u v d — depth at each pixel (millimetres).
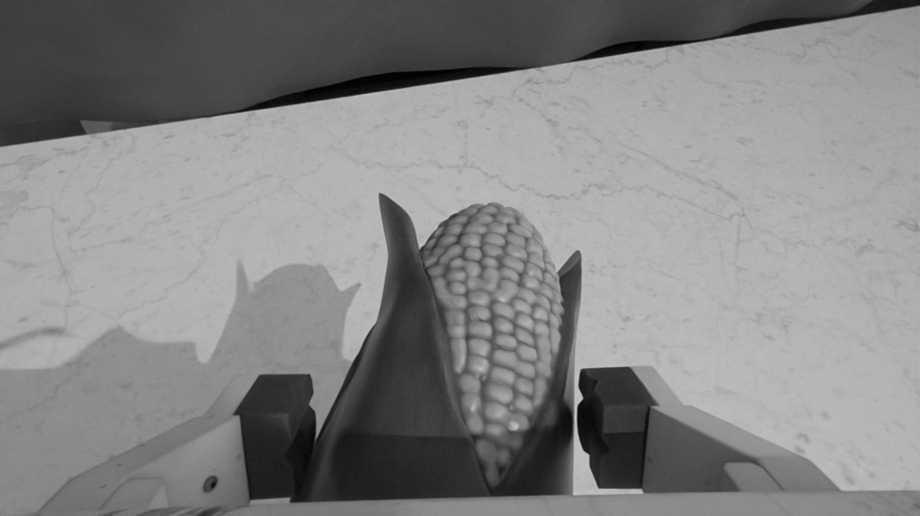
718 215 376
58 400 278
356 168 384
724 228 369
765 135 428
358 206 363
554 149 406
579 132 418
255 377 105
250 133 398
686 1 466
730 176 399
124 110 389
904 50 506
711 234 366
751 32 657
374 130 407
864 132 436
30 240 333
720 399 298
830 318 332
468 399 100
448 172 386
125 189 361
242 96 406
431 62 447
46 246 332
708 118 436
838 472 279
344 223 354
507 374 104
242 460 94
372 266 336
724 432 86
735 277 346
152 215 350
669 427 92
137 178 367
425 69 452
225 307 314
